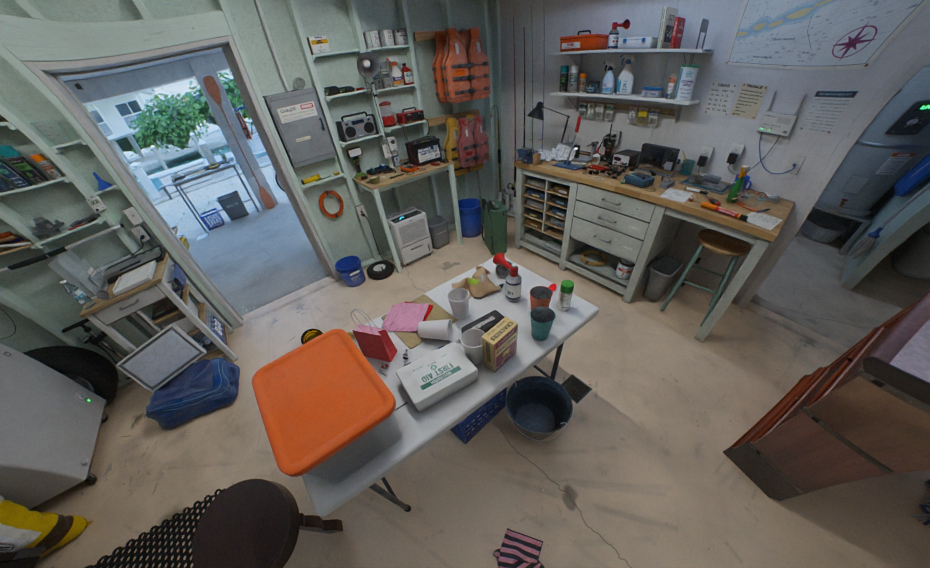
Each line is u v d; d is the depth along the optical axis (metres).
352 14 1.726
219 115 3.702
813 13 1.030
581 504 1.209
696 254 1.693
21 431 1.155
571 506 1.209
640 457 1.328
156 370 1.663
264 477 1.415
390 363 1.061
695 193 1.597
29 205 1.270
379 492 0.961
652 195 1.610
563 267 2.523
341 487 0.740
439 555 1.113
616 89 1.954
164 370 1.691
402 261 2.816
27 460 1.120
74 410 1.461
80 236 1.480
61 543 1.115
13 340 1.466
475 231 3.114
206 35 1.347
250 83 1.616
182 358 1.743
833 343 1.619
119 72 2.780
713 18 1.296
